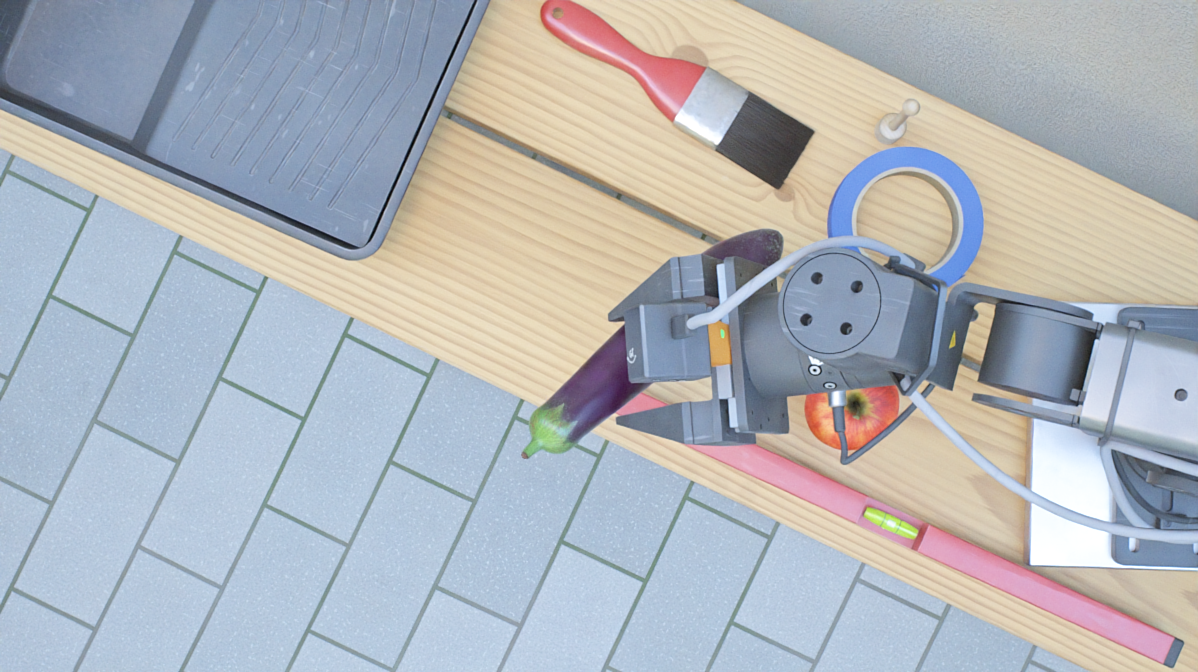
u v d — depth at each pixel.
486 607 1.900
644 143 1.313
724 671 1.898
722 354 0.997
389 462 1.905
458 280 1.310
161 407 1.907
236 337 1.909
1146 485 1.279
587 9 1.305
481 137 1.314
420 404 1.907
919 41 1.417
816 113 1.314
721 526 1.903
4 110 1.250
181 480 1.904
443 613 1.900
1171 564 1.277
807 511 1.305
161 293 1.911
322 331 1.910
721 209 1.312
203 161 1.278
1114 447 0.974
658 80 1.301
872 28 1.444
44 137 1.314
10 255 1.912
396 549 1.902
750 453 1.254
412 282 1.310
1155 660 1.250
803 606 1.900
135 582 1.901
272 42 1.280
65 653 1.899
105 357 1.909
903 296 0.899
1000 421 1.307
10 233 1.913
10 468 1.905
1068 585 1.303
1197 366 0.913
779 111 1.299
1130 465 1.276
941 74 1.481
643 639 1.899
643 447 1.306
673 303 0.969
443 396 1.907
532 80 1.315
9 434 1.906
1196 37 1.120
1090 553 1.287
